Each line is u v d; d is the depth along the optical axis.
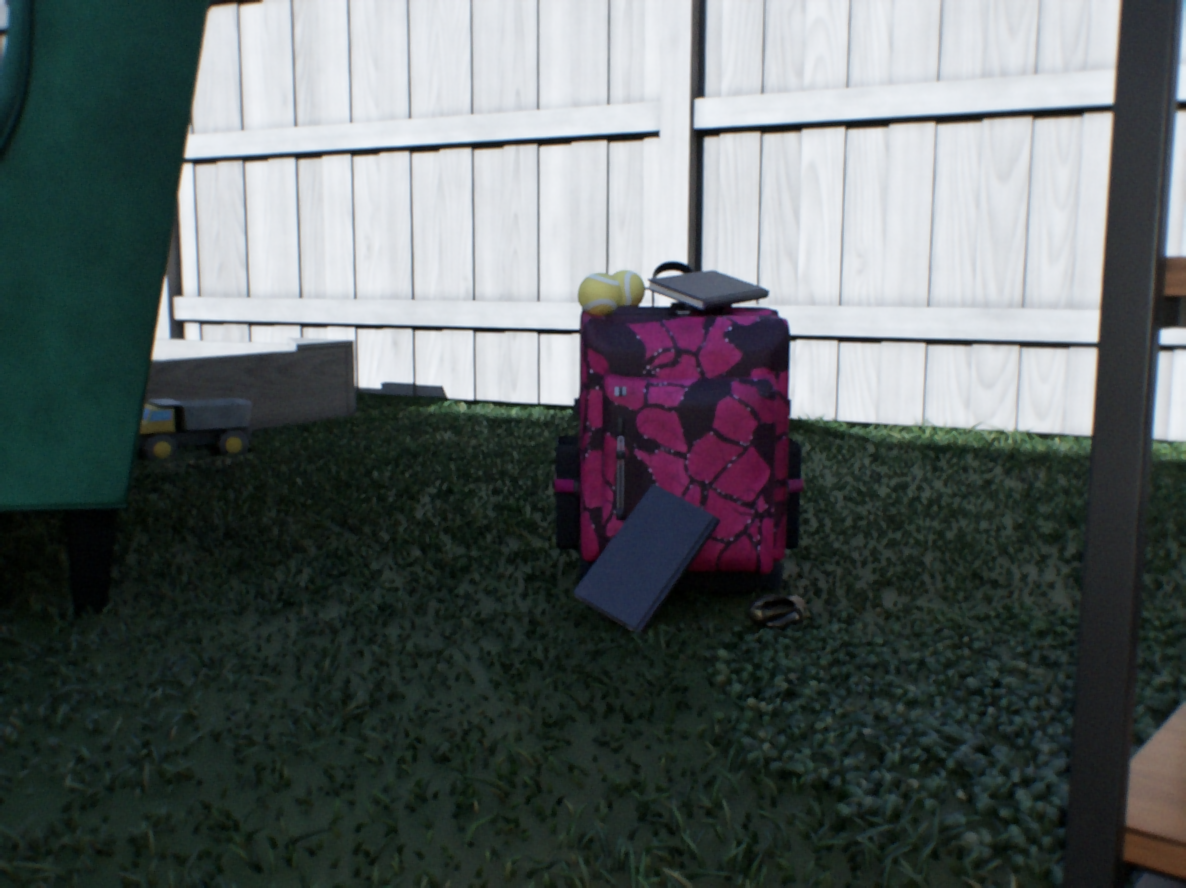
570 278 4.109
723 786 1.106
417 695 1.345
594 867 0.932
